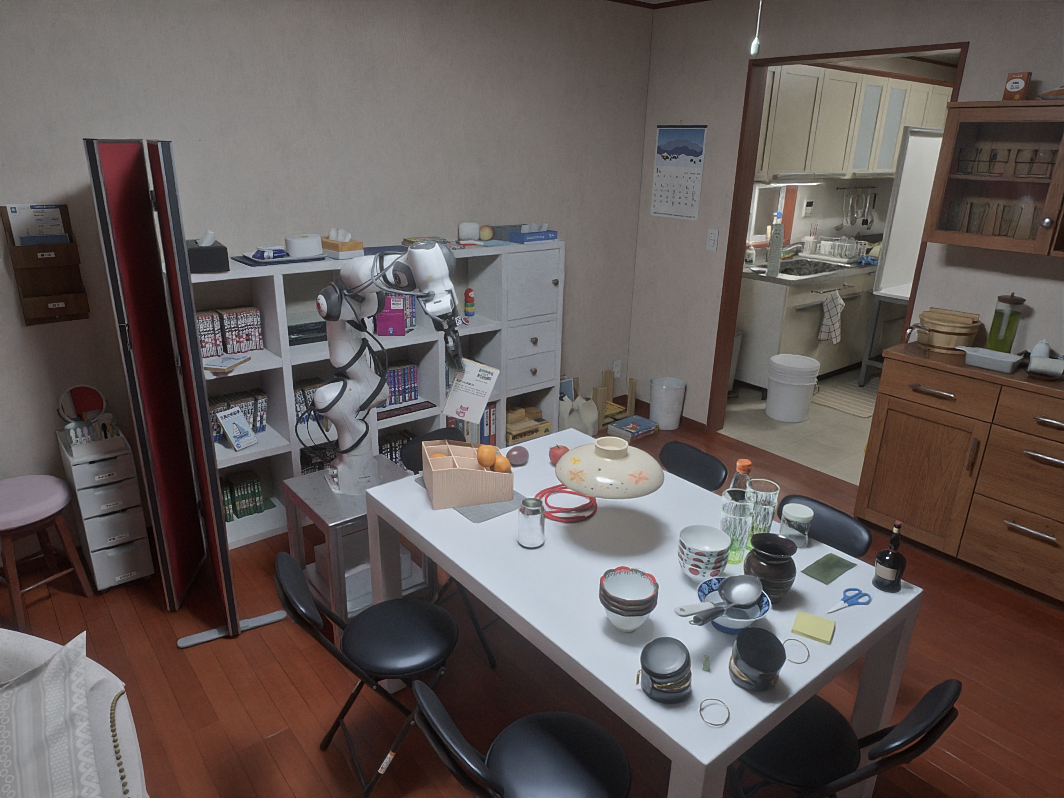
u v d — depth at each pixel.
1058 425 2.556
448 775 1.955
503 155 3.670
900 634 1.627
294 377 3.274
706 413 4.313
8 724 1.349
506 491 1.970
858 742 1.558
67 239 2.560
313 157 3.063
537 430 3.941
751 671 1.286
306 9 2.880
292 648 2.426
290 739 2.059
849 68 4.786
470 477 1.924
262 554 2.966
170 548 2.520
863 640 1.468
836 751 1.504
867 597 1.597
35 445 2.707
